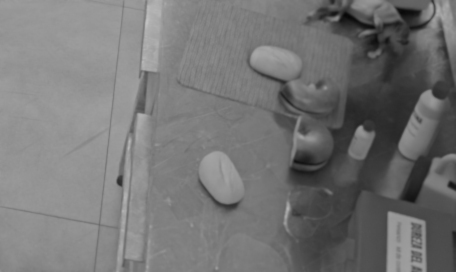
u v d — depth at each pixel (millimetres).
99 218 3236
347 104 2341
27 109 3499
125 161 3141
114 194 3304
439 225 2030
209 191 2114
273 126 2270
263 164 2195
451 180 2103
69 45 3724
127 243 2084
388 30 2487
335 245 2076
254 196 2135
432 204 2108
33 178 3309
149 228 2051
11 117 3467
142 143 2263
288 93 2280
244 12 2501
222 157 2127
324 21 2519
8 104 3504
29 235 3163
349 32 2503
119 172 3290
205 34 2434
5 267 3078
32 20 3787
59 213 3230
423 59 2470
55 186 3298
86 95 3573
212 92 2312
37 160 3359
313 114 2276
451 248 1996
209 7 2499
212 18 2474
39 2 3855
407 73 2431
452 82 2429
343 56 2439
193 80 2330
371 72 2419
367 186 2188
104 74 3649
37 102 3525
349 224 2096
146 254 2013
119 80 3638
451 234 2019
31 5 3839
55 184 3303
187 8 2492
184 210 2090
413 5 2550
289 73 2337
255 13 2504
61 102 3538
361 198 2054
